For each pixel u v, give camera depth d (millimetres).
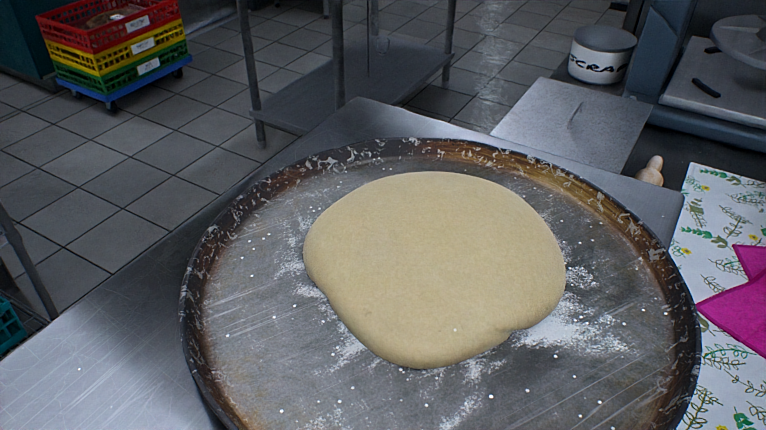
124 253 2362
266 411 369
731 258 1066
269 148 2977
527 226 460
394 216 458
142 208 2587
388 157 591
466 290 409
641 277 466
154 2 3379
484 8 4568
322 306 438
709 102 1359
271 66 3716
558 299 434
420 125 650
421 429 361
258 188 527
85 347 409
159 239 2432
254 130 3110
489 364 399
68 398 378
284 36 4093
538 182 564
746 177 1268
